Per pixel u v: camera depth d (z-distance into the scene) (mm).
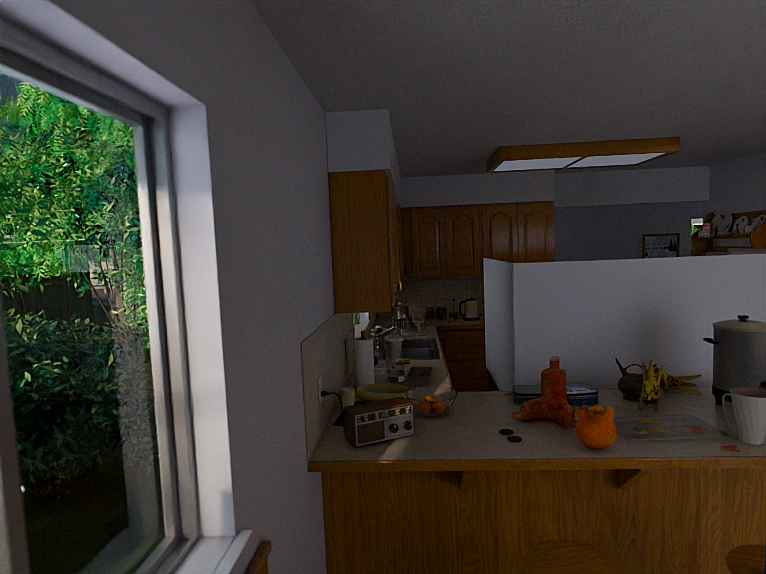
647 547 2132
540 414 2263
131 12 812
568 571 1679
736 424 2141
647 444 1974
